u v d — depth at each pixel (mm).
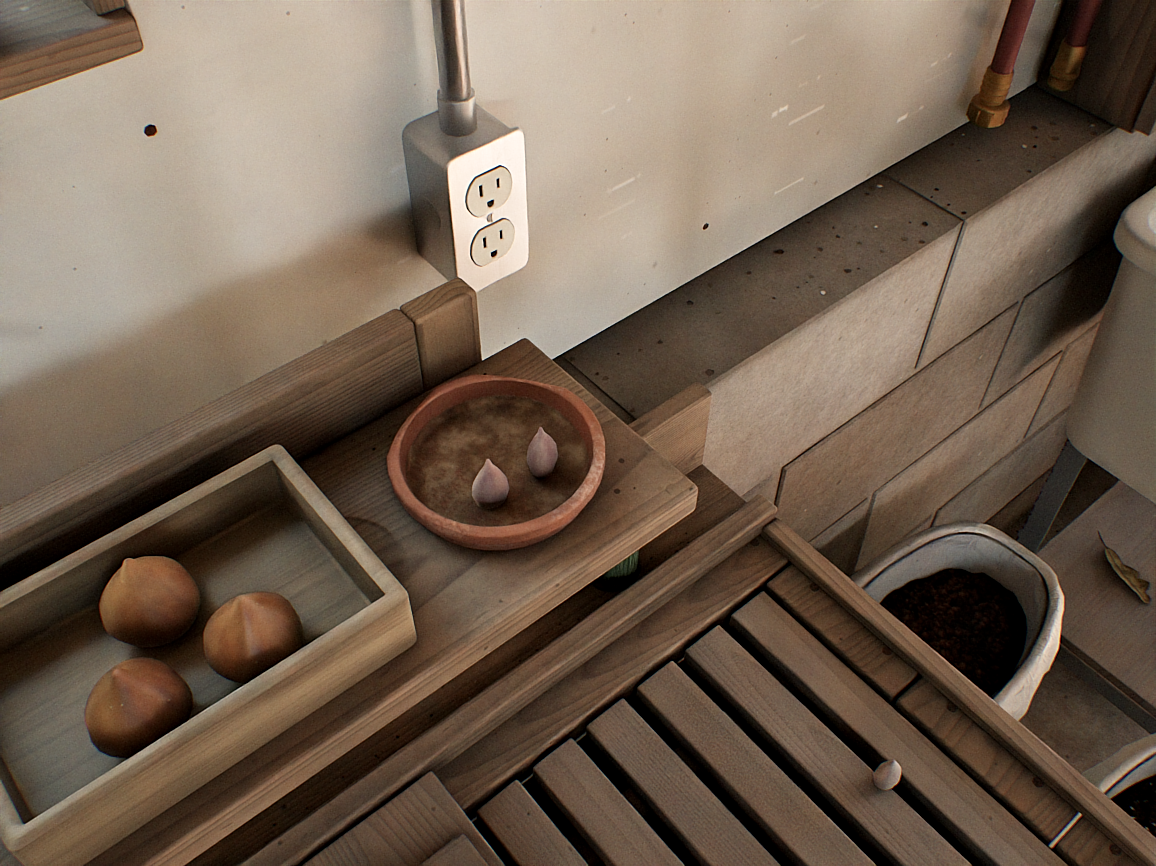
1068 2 1107
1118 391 1271
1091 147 1126
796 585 823
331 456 576
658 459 576
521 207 691
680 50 776
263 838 694
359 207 669
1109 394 1284
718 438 957
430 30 626
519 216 694
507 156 656
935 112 1074
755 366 921
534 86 704
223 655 459
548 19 679
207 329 649
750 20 806
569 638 766
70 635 495
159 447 513
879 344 1068
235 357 676
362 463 573
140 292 603
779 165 948
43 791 447
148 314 615
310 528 533
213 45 546
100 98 525
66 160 532
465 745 728
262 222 629
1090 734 1696
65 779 450
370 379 574
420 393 608
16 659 486
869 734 747
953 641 1295
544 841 697
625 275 895
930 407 1281
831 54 900
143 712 436
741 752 738
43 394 602
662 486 564
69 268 567
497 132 649
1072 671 1597
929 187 1066
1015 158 1099
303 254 662
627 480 567
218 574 517
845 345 1016
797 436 1071
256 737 460
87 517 504
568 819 722
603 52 727
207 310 640
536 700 759
